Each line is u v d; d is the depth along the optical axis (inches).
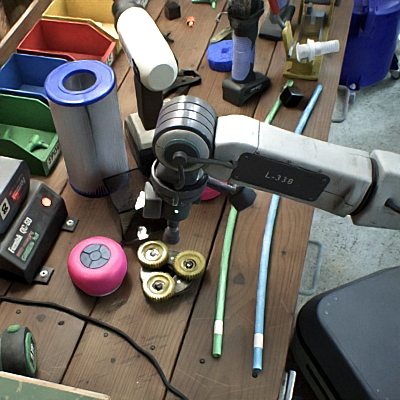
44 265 34.70
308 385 64.42
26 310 32.77
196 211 36.15
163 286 31.78
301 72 43.12
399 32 87.75
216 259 33.65
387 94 94.19
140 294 32.64
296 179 24.39
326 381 57.13
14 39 44.95
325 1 45.88
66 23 46.42
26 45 45.80
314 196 24.91
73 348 30.92
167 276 31.98
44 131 42.41
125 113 43.03
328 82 42.86
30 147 40.73
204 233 34.96
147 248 33.50
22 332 28.89
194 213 36.06
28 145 40.80
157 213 28.10
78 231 36.13
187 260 32.73
